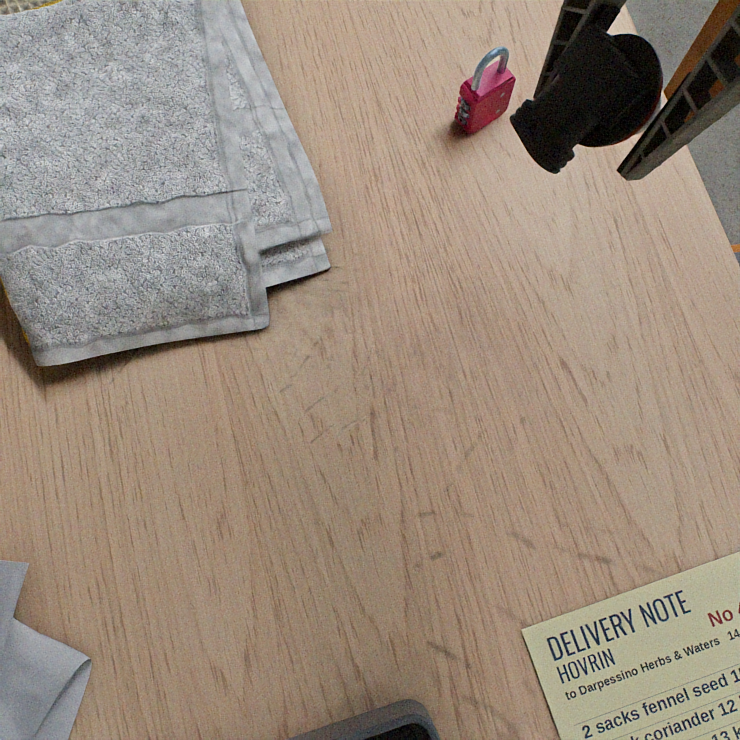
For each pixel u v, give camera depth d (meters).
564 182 0.471
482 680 0.391
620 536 0.412
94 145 0.409
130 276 0.408
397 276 0.452
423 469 0.421
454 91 0.488
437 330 0.443
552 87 0.212
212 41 0.430
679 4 1.574
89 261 0.404
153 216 0.407
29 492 0.415
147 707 0.386
